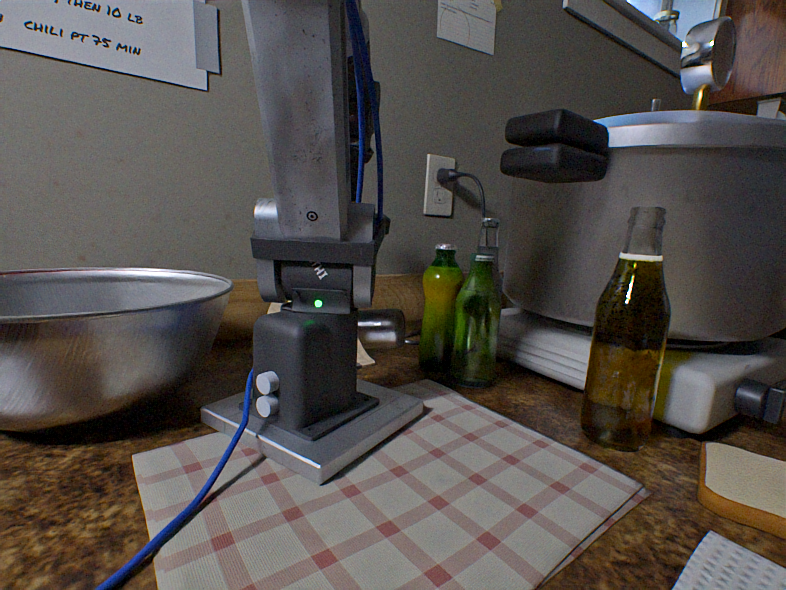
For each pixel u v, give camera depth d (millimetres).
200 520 244
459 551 231
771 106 1342
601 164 376
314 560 221
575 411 430
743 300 379
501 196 922
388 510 263
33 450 310
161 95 525
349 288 329
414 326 749
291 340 308
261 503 262
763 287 381
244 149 593
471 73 810
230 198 594
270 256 317
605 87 1077
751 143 343
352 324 347
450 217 845
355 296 331
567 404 446
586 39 997
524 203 487
